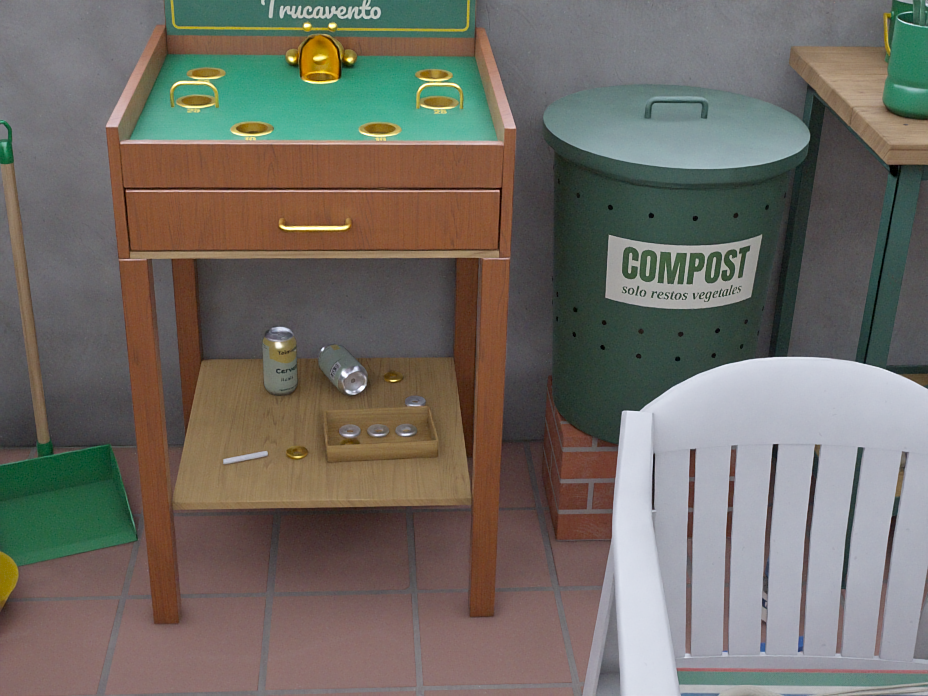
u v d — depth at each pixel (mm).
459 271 2747
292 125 2193
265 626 2440
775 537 1686
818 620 1701
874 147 2201
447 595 2530
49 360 2852
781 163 2283
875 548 1682
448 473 2458
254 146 2041
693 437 1631
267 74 2436
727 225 2314
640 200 2293
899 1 2474
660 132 2358
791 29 2639
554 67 2641
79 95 2601
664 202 2283
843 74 2468
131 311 2151
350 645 2399
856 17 2636
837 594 1697
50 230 2723
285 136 2146
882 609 2528
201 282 2795
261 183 2068
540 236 2801
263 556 2620
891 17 2498
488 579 2438
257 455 2480
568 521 2666
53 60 2568
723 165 2241
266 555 2623
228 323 2842
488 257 2150
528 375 2949
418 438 2551
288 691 2294
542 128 2452
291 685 2305
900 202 2224
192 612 2467
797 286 2840
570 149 2319
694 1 2600
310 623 2450
